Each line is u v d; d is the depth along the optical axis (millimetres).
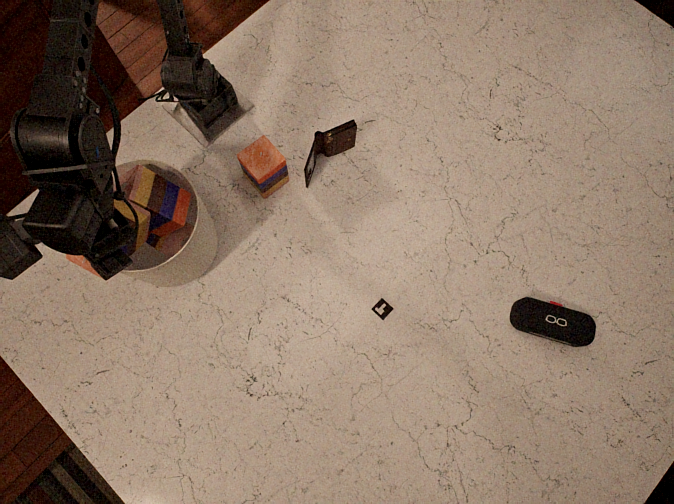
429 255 994
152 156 1041
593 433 908
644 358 946
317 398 915
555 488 881
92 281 967
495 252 998
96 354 930
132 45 1970
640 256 1001
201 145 1050
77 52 520
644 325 963
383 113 1079
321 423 904
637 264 997
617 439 905
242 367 928
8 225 560
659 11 1698
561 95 1100
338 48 1122
